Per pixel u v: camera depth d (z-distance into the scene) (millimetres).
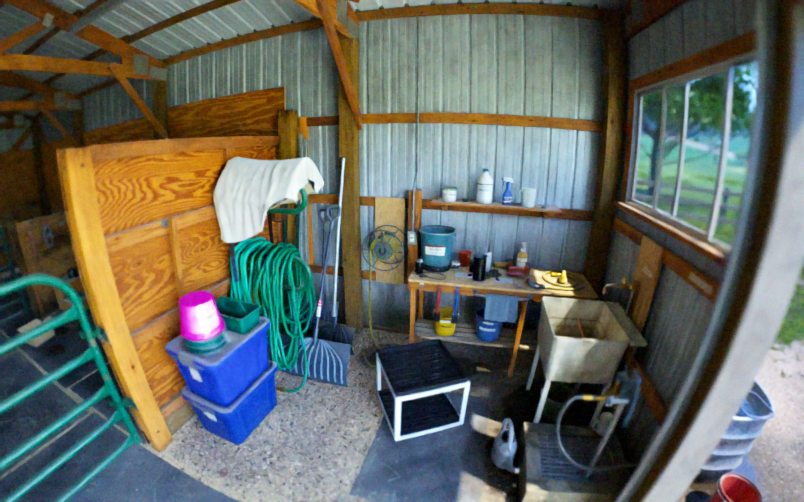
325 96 2964
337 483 1685
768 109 631
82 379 2228
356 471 1778
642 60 1801
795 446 1274
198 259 2228
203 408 1791
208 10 2418
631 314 1850
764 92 633
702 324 1159
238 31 2934
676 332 1370
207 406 1771
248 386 1996
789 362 2062
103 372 1452
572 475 1452
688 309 1294
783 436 1381
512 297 2345
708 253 1085
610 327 1923
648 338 1659
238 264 2628
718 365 837
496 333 2649
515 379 2592
